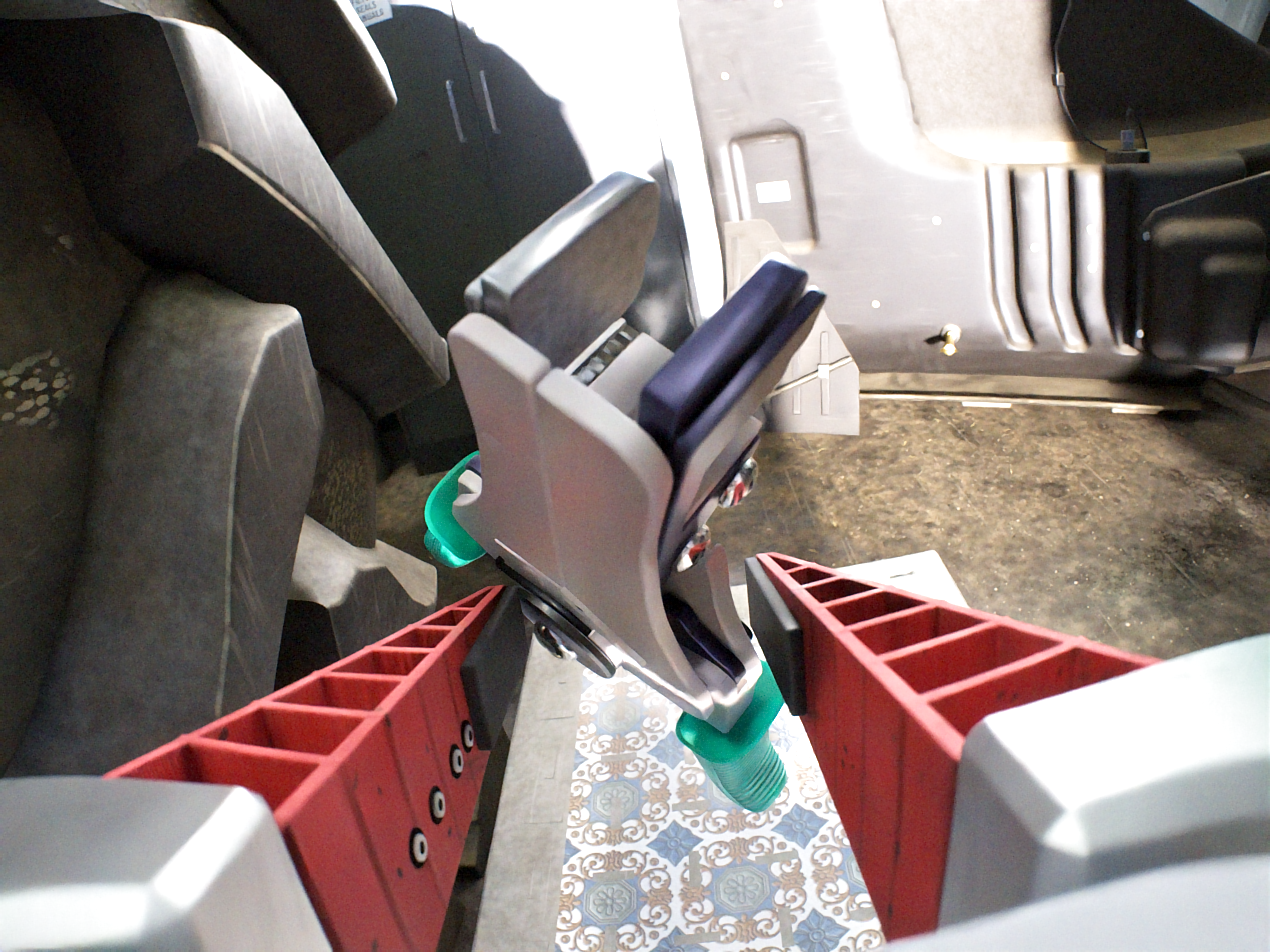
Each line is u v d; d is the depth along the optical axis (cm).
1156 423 144.1
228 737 5.3
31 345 18.6
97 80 19.5
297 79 40.6
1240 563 95.6
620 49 150.3
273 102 26.2
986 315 158.9
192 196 23.5
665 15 184.9
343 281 35.2
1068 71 139.7
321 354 41.1
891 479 150.9
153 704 20.4
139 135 20.7
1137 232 128.0
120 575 21.1
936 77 142.9
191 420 23.2
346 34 40.0
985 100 144.6
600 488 5.3
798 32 144.7
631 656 9.9
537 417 5.2
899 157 150.4
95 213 21.4
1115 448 139.3
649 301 180.5
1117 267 138.3
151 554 21.8
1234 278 113.8
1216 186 115.4
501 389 5.2
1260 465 117.8
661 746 37.7
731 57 155.6
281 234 29.3
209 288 26.9
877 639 6.4
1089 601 100.7
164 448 22.7
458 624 8.5
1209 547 101.5
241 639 23.0
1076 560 110.7
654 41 189.3
